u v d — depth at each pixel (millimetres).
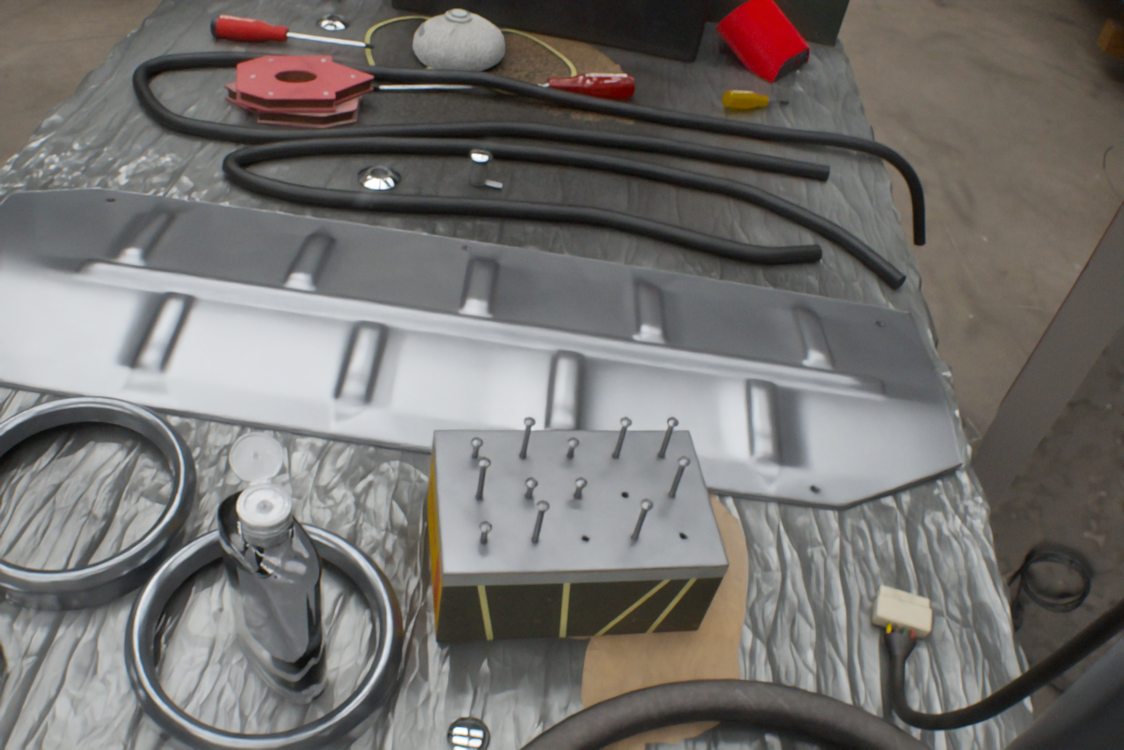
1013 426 1683
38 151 950
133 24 2847
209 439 716
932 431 822
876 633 677
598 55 1283
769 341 876
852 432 809
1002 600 713
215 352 768
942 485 795
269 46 1176
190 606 613
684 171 1063
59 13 2848
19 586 575
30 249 815
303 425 734
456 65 1170
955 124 3178
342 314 812
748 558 711
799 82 1323
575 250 955
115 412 690
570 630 635
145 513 659
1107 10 4579
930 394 853
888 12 3874
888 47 3582
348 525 680
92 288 792
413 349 799
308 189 936
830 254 1020
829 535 738
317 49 1186
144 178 940
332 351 786
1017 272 2557
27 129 2362
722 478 758
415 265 887
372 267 873
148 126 1010
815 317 911
